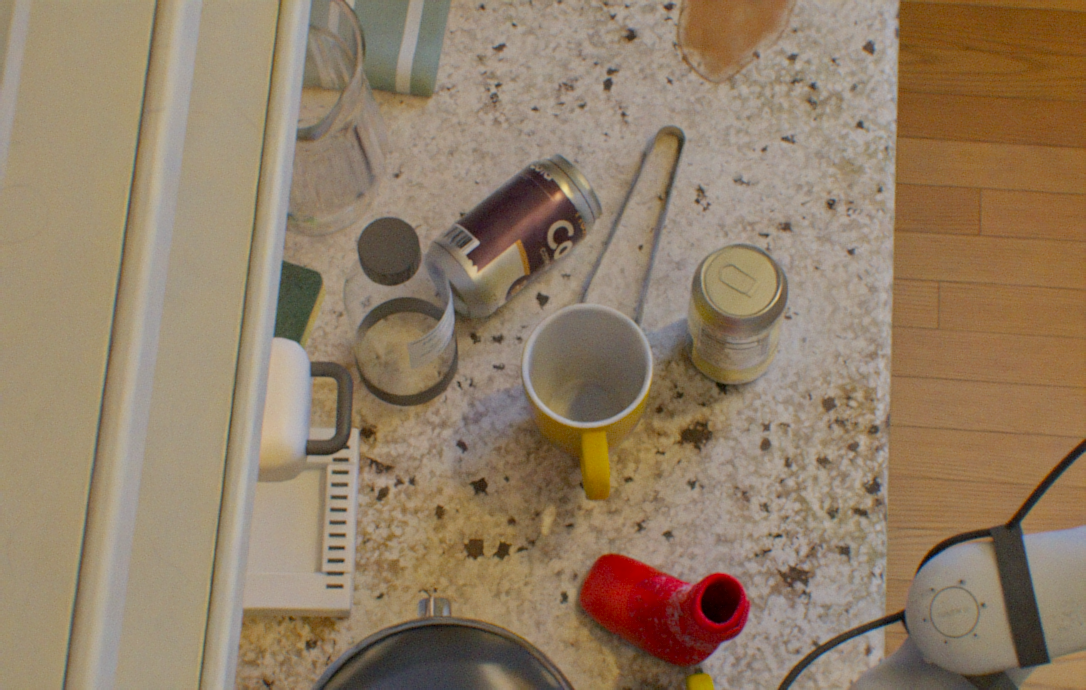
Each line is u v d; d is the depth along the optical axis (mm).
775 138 1889
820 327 1837
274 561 1773
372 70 1892
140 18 1039
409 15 1920
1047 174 2886
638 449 1806
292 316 1817
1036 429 2780
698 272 1731
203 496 1283
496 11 1929
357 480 1795
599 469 1698
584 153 1887
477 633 1588
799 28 1921
